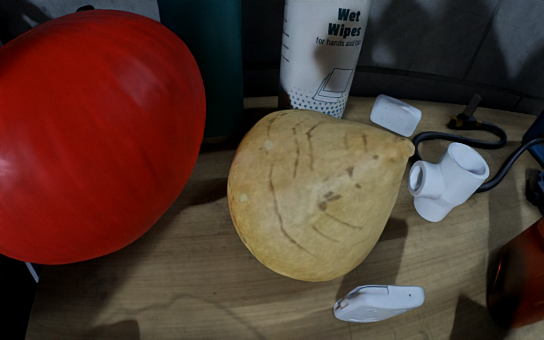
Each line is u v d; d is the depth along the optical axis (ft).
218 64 0.611
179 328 0.469
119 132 0.240
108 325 0.448
